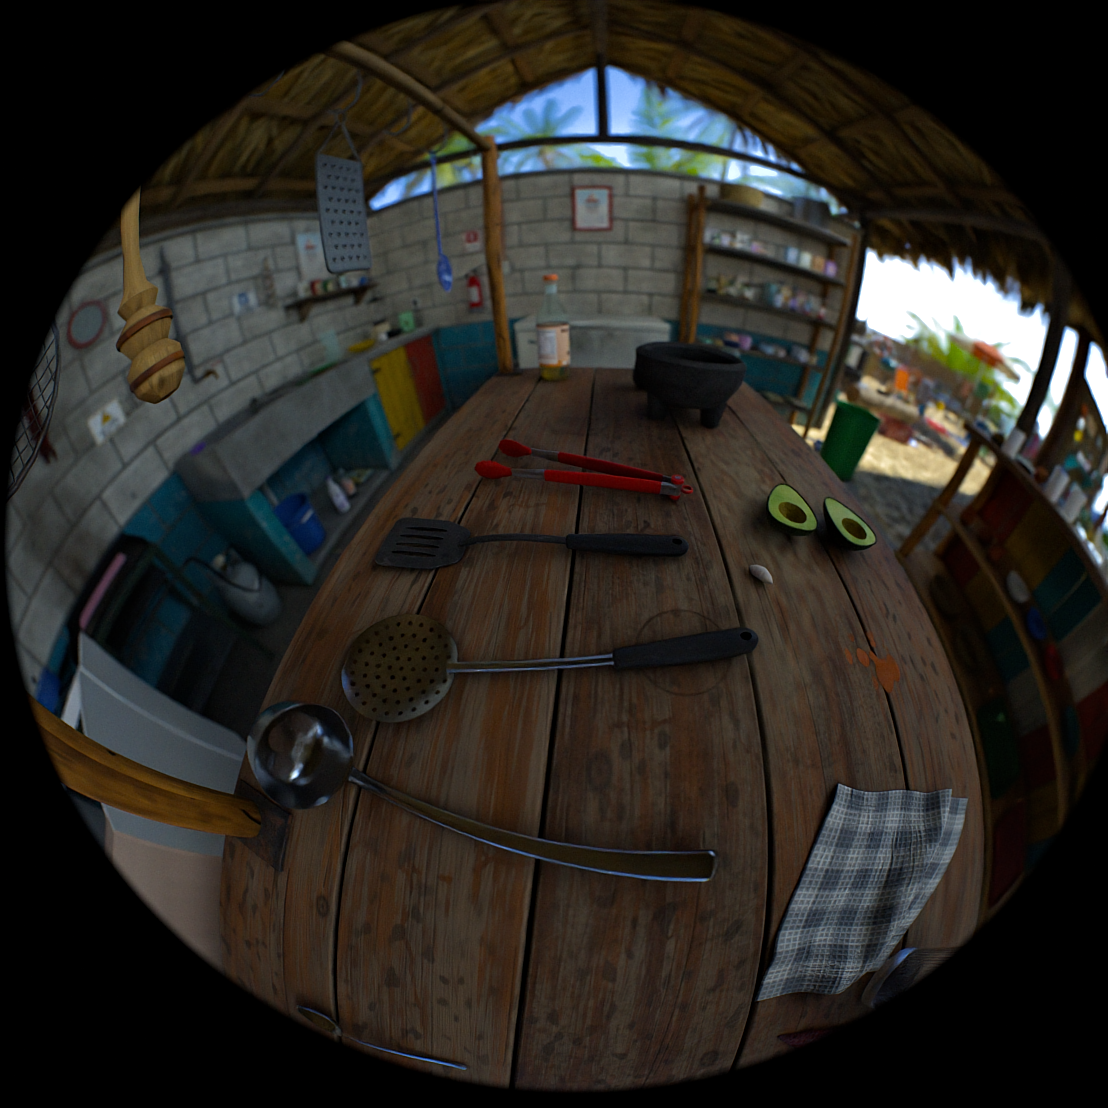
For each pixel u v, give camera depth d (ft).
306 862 0.334
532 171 4.104
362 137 2.108
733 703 0.692
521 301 6.910
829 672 0.710
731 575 0.987
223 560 3.011
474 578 1.001
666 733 0.655
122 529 1.582
